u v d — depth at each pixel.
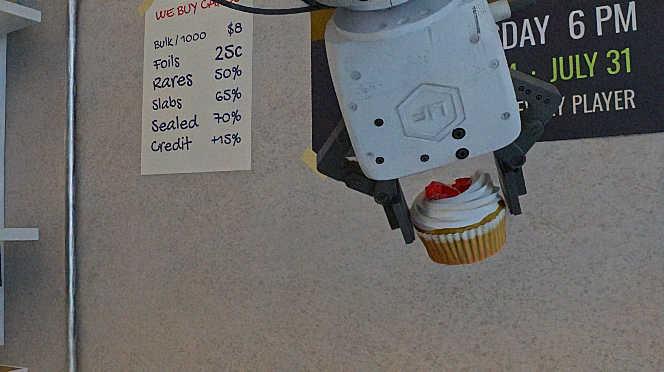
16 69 1.208
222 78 0.942
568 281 0.684
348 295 0.818
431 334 0.759
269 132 0.895
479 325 0.730
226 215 0.926
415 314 0.771
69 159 1.081
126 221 1.030
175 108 0.987
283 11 0.349
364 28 0.346
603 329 0.663
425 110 0.374
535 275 0.702
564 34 0.697
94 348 1.054
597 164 0.675
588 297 0.672
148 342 0.992
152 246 0.998
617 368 0.654
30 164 1.168
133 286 1.015
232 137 0.926
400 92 0.367
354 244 0.818
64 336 1.094
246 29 0.924
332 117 0.842
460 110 0.375
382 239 0.798
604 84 0.673
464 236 0.428
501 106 0.376
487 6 0.352
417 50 0.352
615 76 0.668
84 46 1.109
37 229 1.095
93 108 1.087
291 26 0.886
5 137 1.214
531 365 0.698
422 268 0.769
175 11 0.999
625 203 0.659
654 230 0.643
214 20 0.957
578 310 0.677
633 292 0.650
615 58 0.669
